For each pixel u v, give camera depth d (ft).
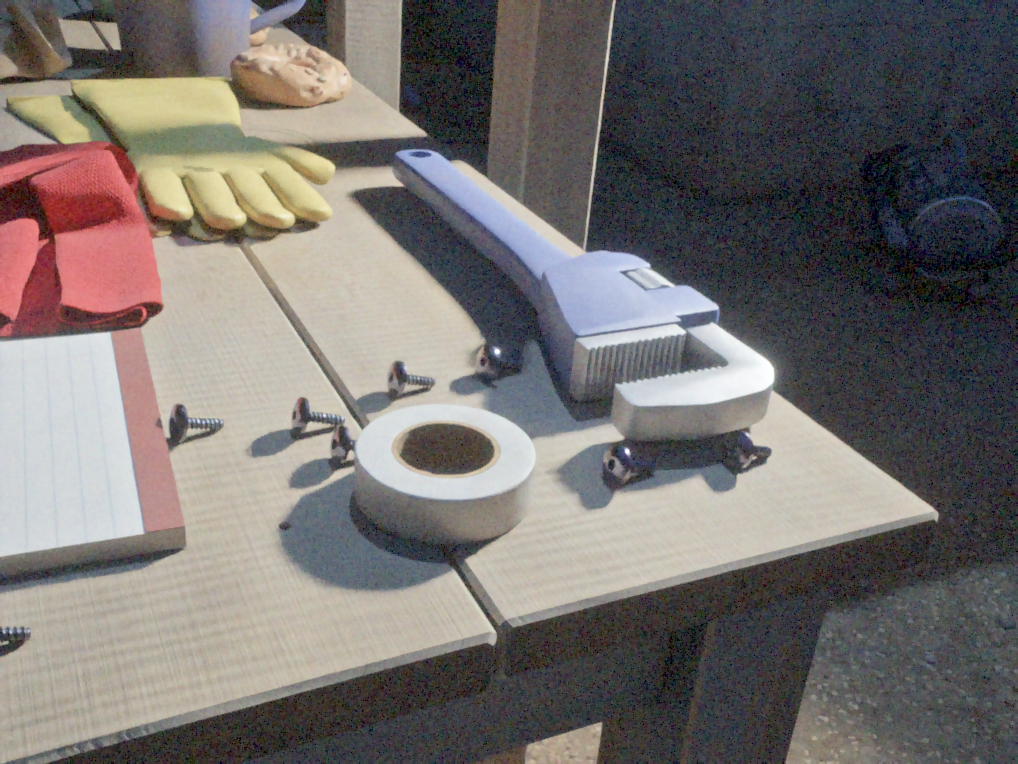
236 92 2.824
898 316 7.911
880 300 8.153
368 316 1.699
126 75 2.935
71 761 0.927
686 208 9.736
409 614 1.094
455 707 1.340
